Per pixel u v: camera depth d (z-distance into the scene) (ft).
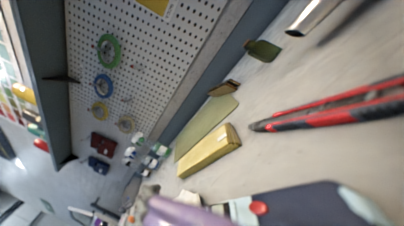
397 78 0.346
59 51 1.919
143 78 1.898
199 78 1.681
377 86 0.372
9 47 2.344
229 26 1.333
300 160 0.497
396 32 0.425
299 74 0.676
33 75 1.746
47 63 1.835
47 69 1.880
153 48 1.627
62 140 3.182
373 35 0.475
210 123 1.327
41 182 7.522
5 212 14.351
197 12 1.314
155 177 2.318
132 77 1.941
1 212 14.347
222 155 0.909
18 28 1.397
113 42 1.601
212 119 1.329
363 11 0.543
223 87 1.225
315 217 0.340
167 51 1.600
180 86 1.844
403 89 0.339
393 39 0.424
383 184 0.320
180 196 1.153
